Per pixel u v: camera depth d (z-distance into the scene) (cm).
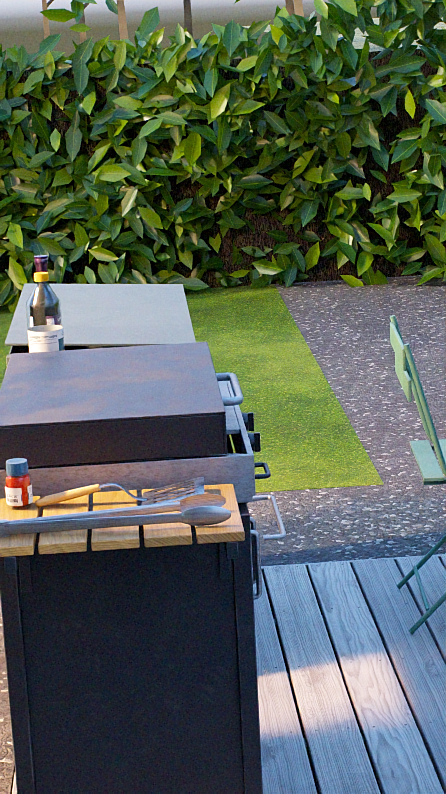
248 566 308.1
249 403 721.9
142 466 306.0
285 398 727.4
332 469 616.4
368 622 465.7
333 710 410.1
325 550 528.8
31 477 305.2
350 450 640.5
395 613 471.3
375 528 547.7
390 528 546.3
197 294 991.5
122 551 307.2
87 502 296.8
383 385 743.3
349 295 964.9
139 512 284.7
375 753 385.9
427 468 451.5
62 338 376.8
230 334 870.1
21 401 320.4
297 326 883.5
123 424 304.4
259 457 637.2
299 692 421.6
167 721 315.7
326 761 383.2
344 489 592.1
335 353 813.4
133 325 427.7
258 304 949.8
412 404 707.0
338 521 556.8
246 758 317.2
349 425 677.1
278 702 416.3
